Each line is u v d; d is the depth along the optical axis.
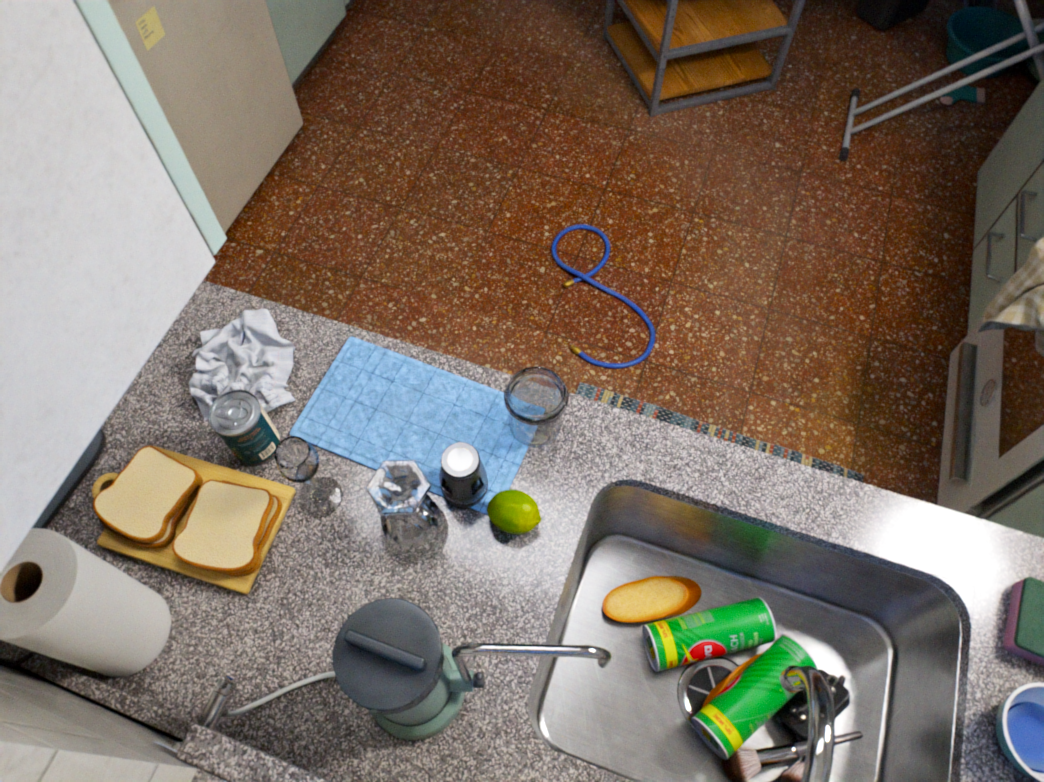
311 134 2.653
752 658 1.081
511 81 2.784
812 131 2.647
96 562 0.791
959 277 2.325
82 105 0.374
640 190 2.510
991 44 2.875
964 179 2.532
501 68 2.821
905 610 1.057
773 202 2.481
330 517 1.007
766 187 2.515
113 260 0.427
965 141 2.623
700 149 2.604
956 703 0.907
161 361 1.130
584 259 2.366
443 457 0.947
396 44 2.896
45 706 0.642
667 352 2.194
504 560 0.977
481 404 1.086
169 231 0.466
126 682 0.904
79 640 0.773
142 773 0.570
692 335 2.223
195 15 1.947
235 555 0.939
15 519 0.413
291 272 2.348
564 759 0.861
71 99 0.367
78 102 0.371
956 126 2.660
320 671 0.910
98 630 0.789
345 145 2.624
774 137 2.633
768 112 2.696
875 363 2.172
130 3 1.733
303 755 0.864
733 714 0.984
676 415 2.079
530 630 0.933
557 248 2.389
